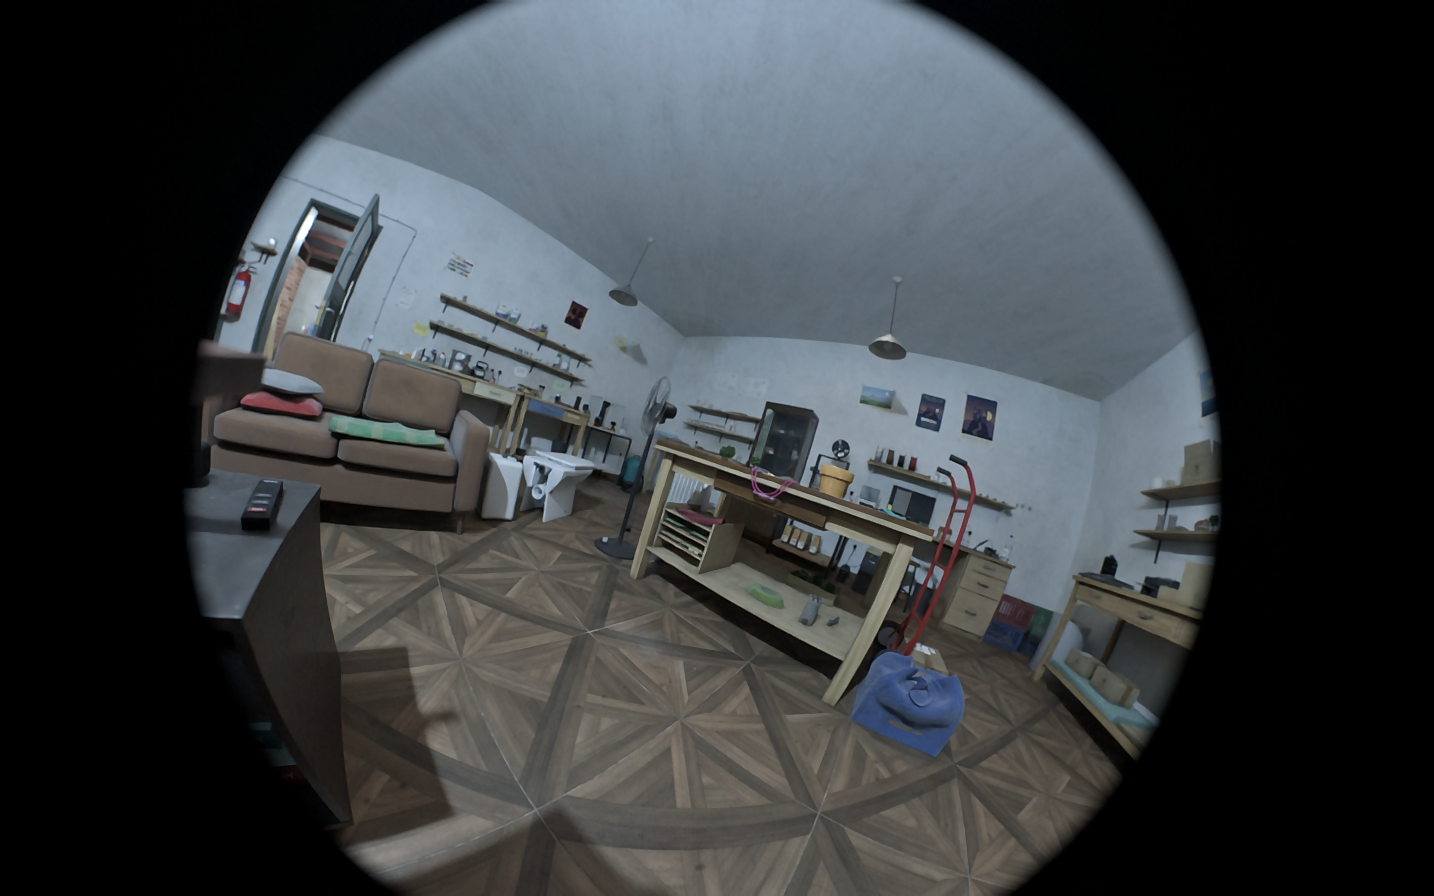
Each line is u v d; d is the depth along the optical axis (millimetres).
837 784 519
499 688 566
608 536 2062
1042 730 596
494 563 1134
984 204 879
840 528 1013
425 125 806
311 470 567
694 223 2148
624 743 560
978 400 2365
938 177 904
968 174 773
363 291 1409
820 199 1486
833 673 1109
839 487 1040
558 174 1679
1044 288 1074
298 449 500
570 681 706
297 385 493
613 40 545
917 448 2748
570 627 956
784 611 1208
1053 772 348
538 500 2060
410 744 293
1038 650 1264
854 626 1202
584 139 1303
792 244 2062
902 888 188
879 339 1884
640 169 1594
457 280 2111
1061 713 674
